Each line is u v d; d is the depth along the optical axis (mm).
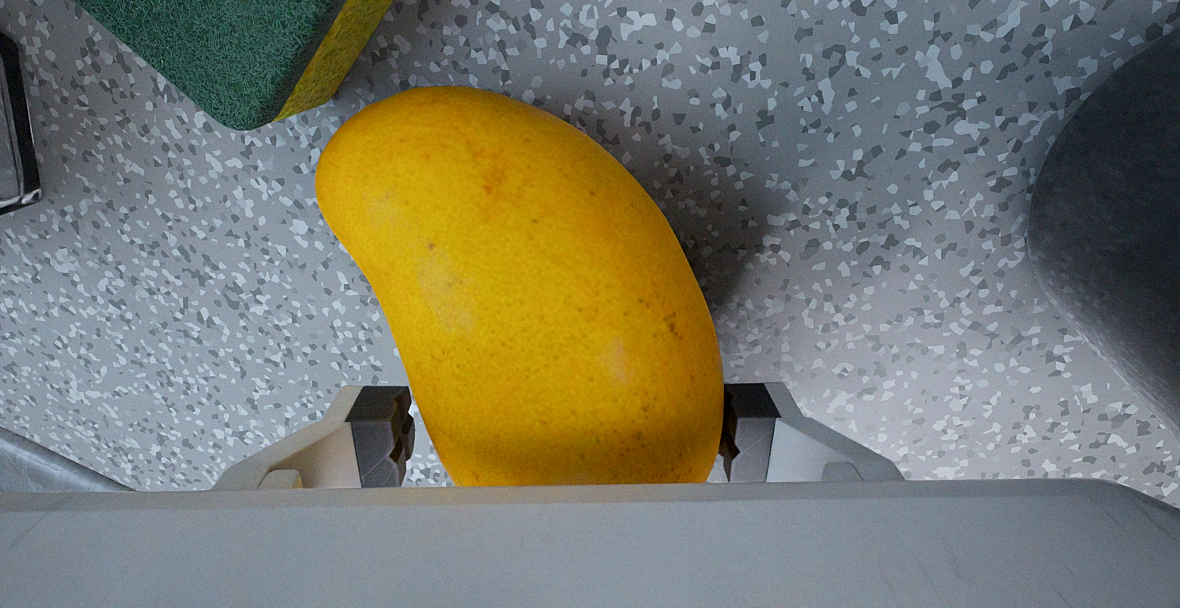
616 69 149
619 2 143
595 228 120
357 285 187
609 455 125
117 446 235
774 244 163
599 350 120
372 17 144
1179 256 98
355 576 87
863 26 138
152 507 98
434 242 119
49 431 237
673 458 130
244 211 182
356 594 85
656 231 129
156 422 226
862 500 102
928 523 98
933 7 134
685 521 97
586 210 121
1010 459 181
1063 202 131
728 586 87
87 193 187
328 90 154
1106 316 117
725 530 96
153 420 226
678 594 85
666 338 125
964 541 95
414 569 88
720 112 150
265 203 180
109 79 170
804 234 160
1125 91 124
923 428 180
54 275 203
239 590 85
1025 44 135
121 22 129
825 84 144
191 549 91
